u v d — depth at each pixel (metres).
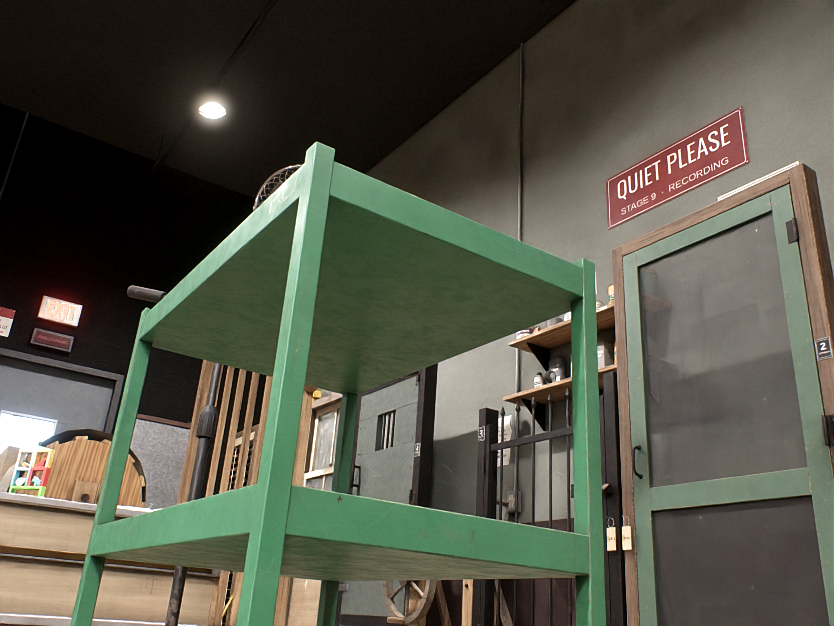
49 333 6.370
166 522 0.884
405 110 6.474
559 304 1.036
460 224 0.914
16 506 2.500
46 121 6.941
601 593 0.871
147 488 6.367
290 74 6.142
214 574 2.515
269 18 5.583
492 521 0.811
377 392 4.992
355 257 0.944
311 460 5.622
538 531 0.844
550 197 4.862
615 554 3.035
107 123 6.928
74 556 2.289
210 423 1.671
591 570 0.873
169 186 7.471
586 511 0.901
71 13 5.667
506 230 5.164
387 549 0.736
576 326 1.004
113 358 6.672
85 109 6.754
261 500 0.674
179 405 6.893
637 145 4.325
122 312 6.837
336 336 1.209
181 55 6.017
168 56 6.037
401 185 6.688
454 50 5.767
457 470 4.869
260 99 6.464
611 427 3.239
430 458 4.403
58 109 6.780
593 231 4.431
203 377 3.224
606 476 3.186
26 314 6.361
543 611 3.923
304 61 5.988
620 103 4.551
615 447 3.190
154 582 2.419
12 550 2.201
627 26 4.700
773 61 3.694
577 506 0.915
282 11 5.511
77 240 6.790
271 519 0.667
